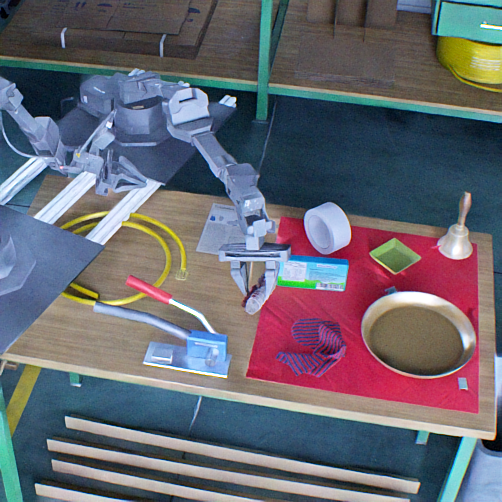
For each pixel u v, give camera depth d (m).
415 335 1.951
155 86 2.303
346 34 4.021
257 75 3.809
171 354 1.951
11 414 2.832
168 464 2.611
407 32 4.010
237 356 1.961
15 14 4.342
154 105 2.469
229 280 2.133
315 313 2.034
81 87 2.611
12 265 2.145
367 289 2.076
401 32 4.012
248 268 2.158
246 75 3.814
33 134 2.080
